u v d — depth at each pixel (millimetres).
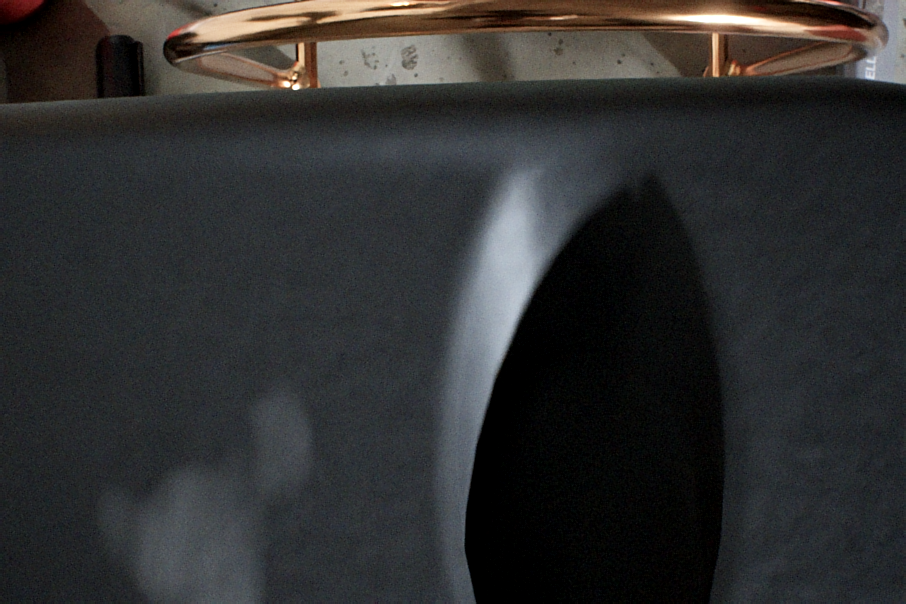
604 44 514
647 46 514
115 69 501
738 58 512
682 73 511
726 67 457
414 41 517
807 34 240
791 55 366
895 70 489
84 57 521
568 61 514
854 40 253
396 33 228
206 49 257
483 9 222
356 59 517
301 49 460
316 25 232
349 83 515
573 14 222
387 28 227
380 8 226
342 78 516
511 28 224
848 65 490
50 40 523
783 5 233
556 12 222
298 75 461
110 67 501
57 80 520
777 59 385
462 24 224
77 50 522
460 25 224
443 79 514
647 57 513
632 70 512
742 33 232
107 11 524
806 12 236
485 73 514
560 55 514
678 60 512
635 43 514
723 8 227
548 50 515
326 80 516
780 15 232
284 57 518
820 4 240
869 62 490
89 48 522
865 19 253
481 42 516
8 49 523
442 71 515
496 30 225
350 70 516
